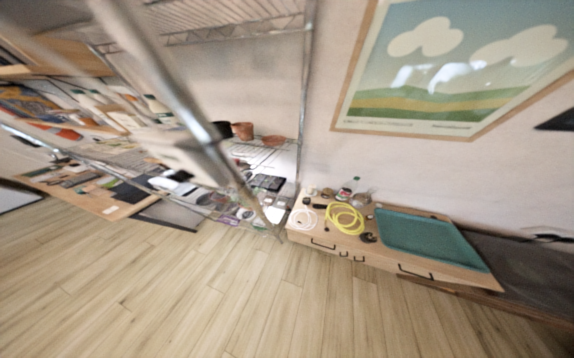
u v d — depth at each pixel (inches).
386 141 17.71
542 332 29.22
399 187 24.64
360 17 9.95
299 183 34.77
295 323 30.47
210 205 37.96
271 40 12.53
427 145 16.55
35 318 31.29
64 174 40.89
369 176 24.51
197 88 19.40
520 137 13.17
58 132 48.56
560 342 28.06
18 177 39.59
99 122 28.03
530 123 12.10
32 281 37.31
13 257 42.65
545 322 26.40
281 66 14.05
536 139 12.94
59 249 44.72
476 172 17.66
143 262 41.28
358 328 29.80
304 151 23.99
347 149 20.75
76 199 31.62
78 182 35.97
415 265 19.36
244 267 40.02
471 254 20.03
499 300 19.37
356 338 28.62
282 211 36.90
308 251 43.87
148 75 2.97
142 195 30.90
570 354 26.80
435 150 16.79
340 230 24.15
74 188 33.74
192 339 28.59
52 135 66.06
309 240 30.31
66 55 17.68
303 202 27.16
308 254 43.08
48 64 16.82
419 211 27.78
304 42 11.02
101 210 28.74
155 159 13.54
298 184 35.41
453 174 18.95
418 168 19.84
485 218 24.88
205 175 6.31
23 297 34.45
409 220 25.76
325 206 27.90
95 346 27.86
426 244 21.81
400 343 28.03
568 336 28.73
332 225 25.03
